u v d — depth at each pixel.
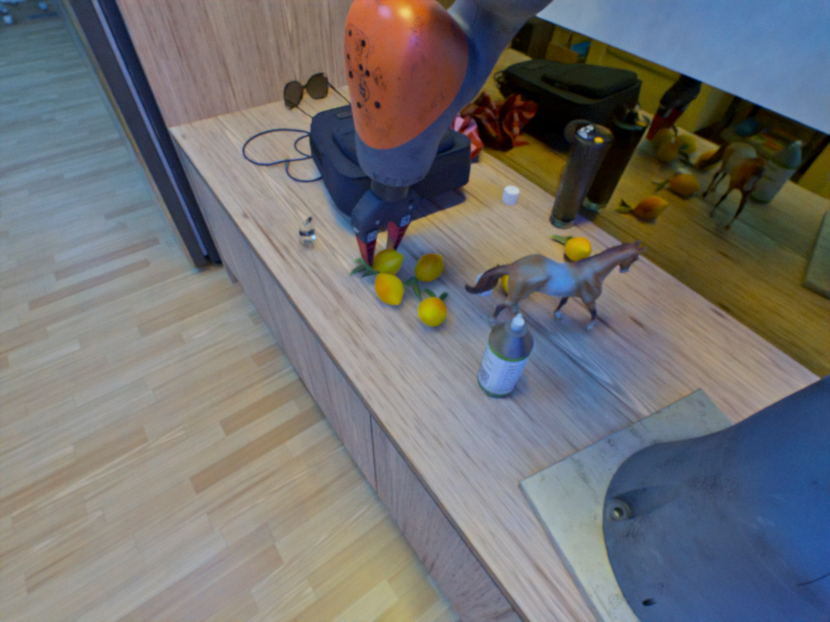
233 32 0.928
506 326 0.486
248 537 0.910
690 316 0.679
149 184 1.149
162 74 0.898
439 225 0.793
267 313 1.018
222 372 1.171
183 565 0.868
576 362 0.608
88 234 1.505
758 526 0.292
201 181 0.944
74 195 1.647
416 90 0.406
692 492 0.358
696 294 0.713
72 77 2.351
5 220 1.531
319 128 0.798
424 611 0.843
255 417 1.091
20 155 1.813
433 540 0.625
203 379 1.154
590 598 0.407
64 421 1.051
